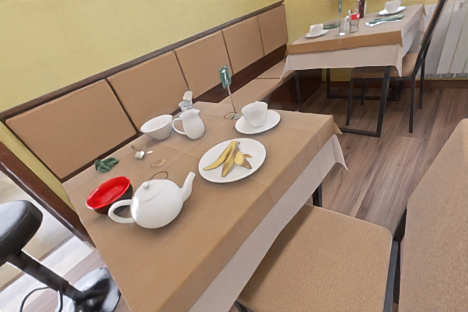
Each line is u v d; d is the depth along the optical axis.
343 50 1.449
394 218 1.131
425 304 0.300
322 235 0.687
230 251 0.460
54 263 1.530
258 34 2.152
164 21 1.530
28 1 1.041
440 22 1.658
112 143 1.387
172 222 0.506
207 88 1.841
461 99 1.761
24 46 1.064
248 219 0.484
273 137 0.680
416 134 1.580
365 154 1.558
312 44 1.551
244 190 0.526
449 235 0.299
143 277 0.412
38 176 1.215
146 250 0.461
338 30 1.606
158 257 0.439
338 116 2.053
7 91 1.057
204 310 0.443
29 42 1.074
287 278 0.614
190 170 0.659
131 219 0.515
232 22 1.894
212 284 0.447
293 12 2.402
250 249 0.527
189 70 1.676
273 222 0.581
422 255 0.359
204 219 0.487
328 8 2.171
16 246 0.806
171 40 1.598
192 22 1.689
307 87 2.353
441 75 1.831
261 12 2.176
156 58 1.473
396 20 1.391
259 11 2.106
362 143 1.660
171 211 0.473
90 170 0.847
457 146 0.366
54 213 1.443
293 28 2.501
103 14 1.266
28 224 0.855
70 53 1.197
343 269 0.594
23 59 1.072
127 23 1.366
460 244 0.268
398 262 0.709
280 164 0.567
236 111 0.921
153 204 0.460
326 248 0.652
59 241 1.704
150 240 0.481
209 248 0.424
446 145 0.414
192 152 0.743
